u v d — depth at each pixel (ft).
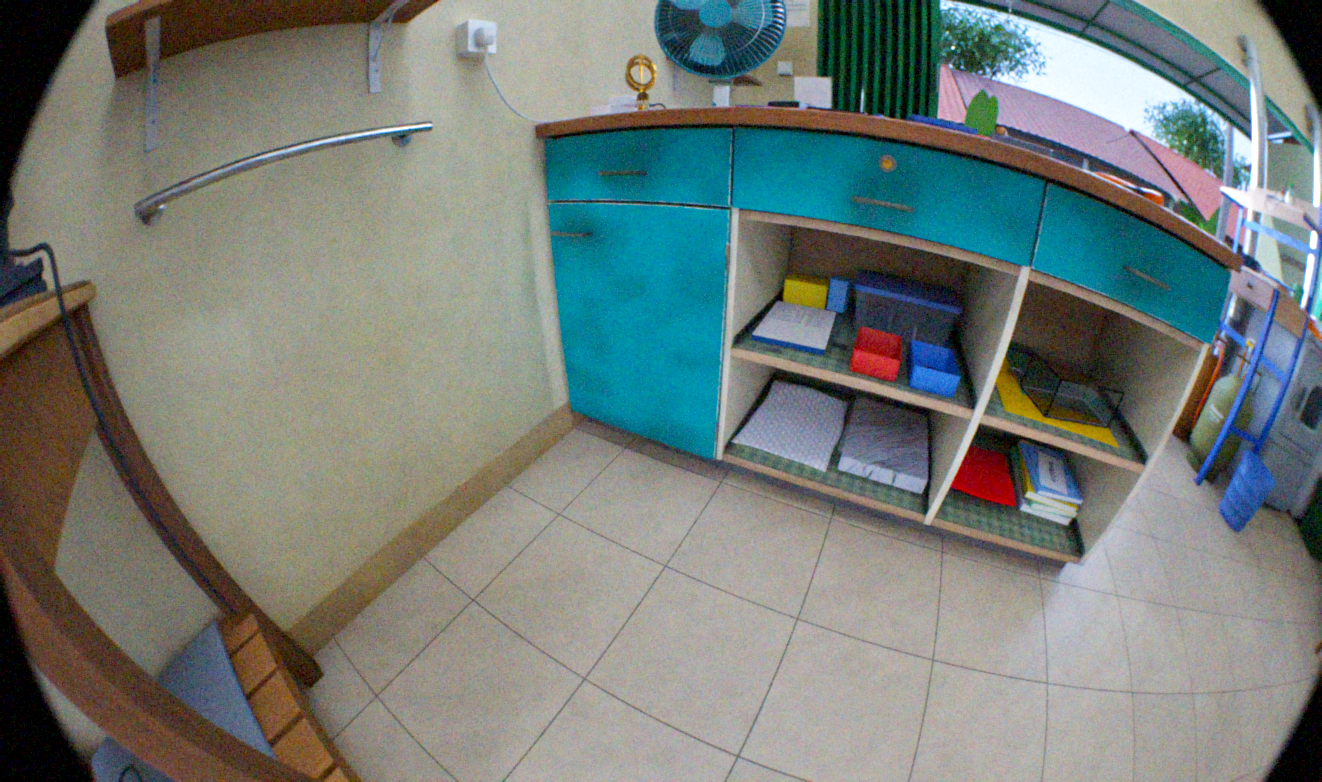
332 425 1.937
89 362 0.449
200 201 0.914
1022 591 2.327
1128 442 1.872
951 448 2.580
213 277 1.104
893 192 1.882
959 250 1.891
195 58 0.527
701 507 3.307
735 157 2.198
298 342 1.645
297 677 1.521
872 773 1.501
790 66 5.541
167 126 0.576
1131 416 1.925
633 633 2.360
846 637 2.278
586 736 1.772
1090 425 2.070
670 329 3.000
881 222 1.991
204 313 1.101
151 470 0.828
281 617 1.624
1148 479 3.059
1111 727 1.140
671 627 2.404
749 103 5.981
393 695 1.764
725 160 2.234
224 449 1.306
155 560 0.850
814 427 3.723
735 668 2.155
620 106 2.882
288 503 1.703
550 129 2.587
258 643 1.169
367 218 1.825
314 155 1.397
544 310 3.408
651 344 3.146
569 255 3.119
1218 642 1.014
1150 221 1.124
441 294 2.461
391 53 1.500
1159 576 1.955
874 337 2.890
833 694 1.958
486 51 1.890
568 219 2.961
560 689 2.005
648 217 2.653
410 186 2.000
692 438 3.394
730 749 1.725
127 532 0.698
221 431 1.283
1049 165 1.333
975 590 2.429
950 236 1.833
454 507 2.950
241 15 0.545
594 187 2.726
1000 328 2.000
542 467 3.677
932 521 2.721
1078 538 2.286
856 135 1.873
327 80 1.260
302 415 1.743
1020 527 2.529
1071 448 1.942
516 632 2.301
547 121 2.628
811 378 4.356
